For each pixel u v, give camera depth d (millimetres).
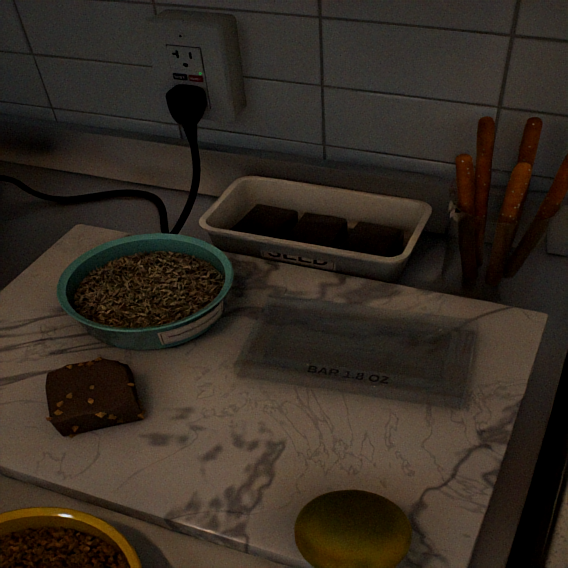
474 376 570
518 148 669
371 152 736
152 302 617
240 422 547
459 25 596
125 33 721
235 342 612
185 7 675
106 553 471
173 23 652
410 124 690
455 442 523
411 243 668
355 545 411
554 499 559
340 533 416
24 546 474
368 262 668
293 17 644
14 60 803
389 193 729
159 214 802
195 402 564
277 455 523
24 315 650
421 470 507
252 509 490
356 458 517
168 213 803
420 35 615
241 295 656
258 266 686
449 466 508
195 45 663
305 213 747
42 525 489
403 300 641
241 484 506
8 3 741
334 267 690
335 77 678
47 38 761
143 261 658
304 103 714
